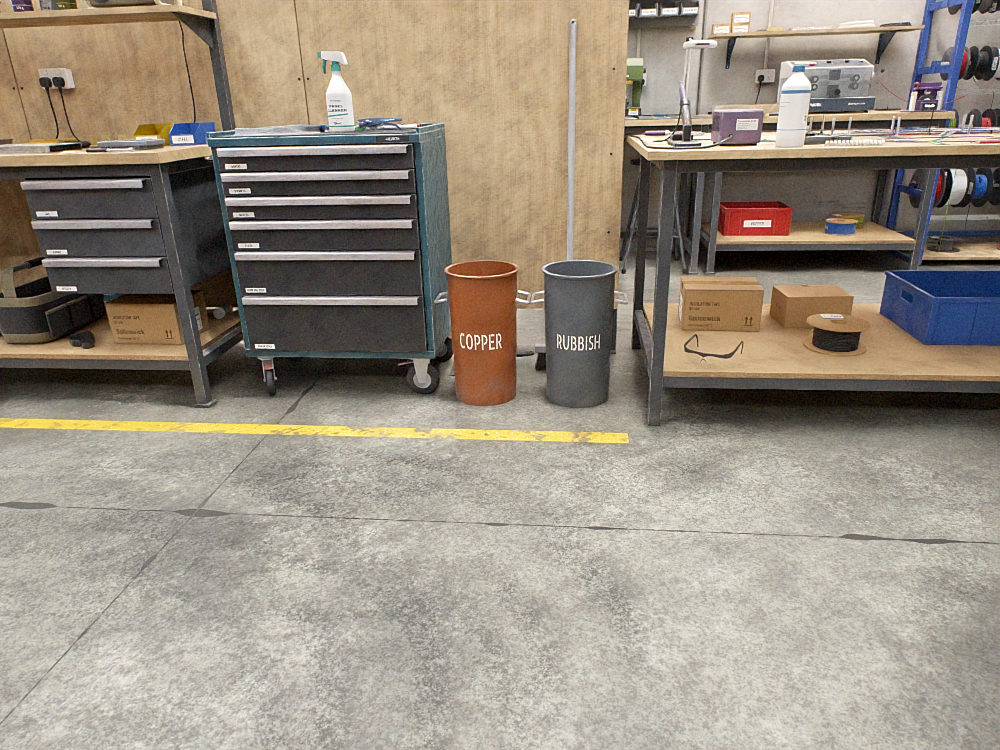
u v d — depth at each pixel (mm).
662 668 1331
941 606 1469
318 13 2587
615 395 2550
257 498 1947
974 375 2128
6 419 2495
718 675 1311
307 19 2599
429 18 2553
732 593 1525
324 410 2495
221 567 1659
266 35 2635
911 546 1664
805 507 1832
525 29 2533
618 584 1563
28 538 1794
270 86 2703
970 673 1300
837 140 2017
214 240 2661
